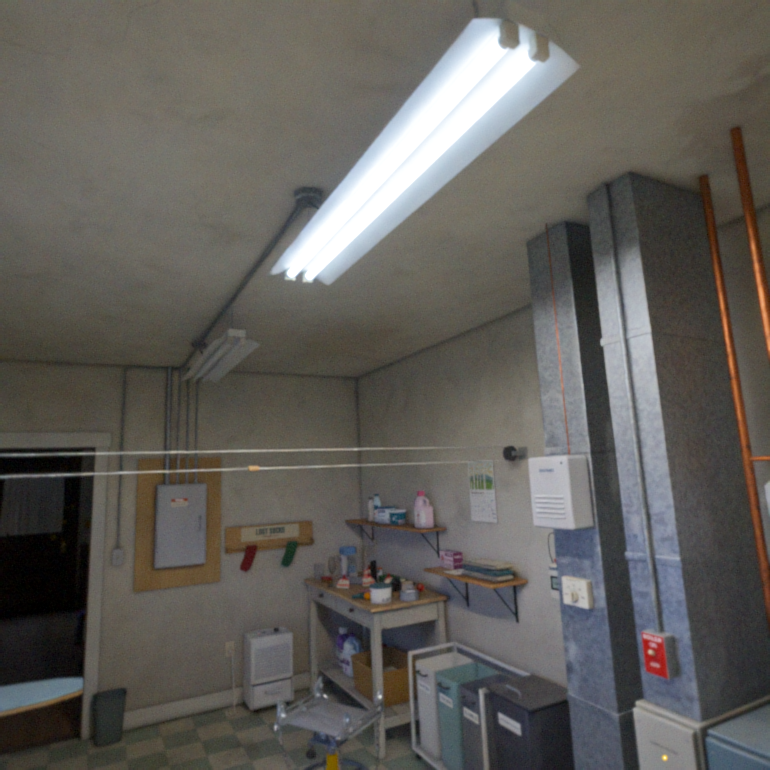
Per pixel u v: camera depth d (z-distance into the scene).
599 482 1.947
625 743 1.795
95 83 1.286
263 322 3.300
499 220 2.080
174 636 4.159
